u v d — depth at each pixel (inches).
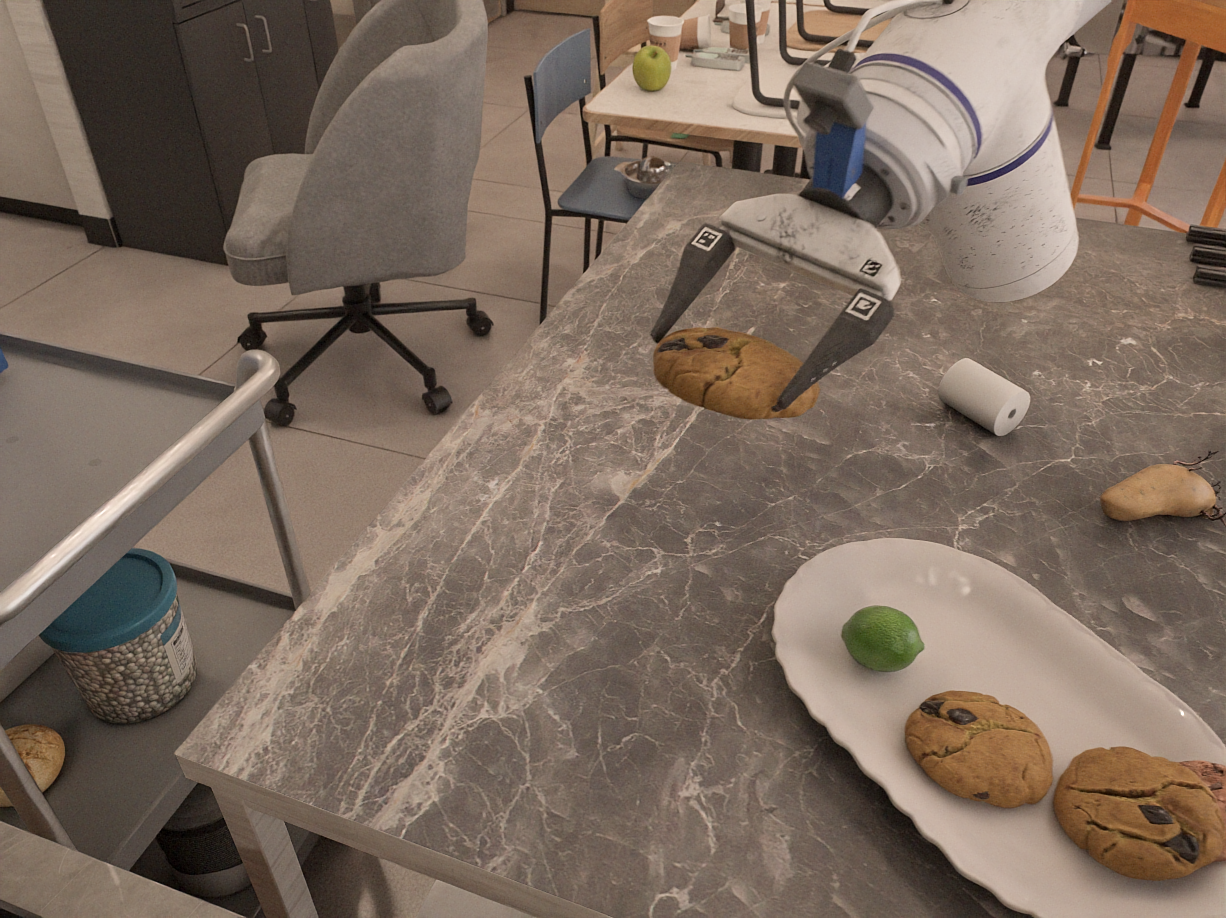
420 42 100.22
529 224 138.38
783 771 30.05
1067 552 37.61
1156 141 126.43
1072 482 40.90
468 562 37.18
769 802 29.22
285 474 94.70
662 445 42.88
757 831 28.48
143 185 125.35
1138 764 27.87
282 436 99.47
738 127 85.72
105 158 124.87
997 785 28.15
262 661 33.42
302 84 132.29
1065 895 26.16
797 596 34.17
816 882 27.27
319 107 103.48
